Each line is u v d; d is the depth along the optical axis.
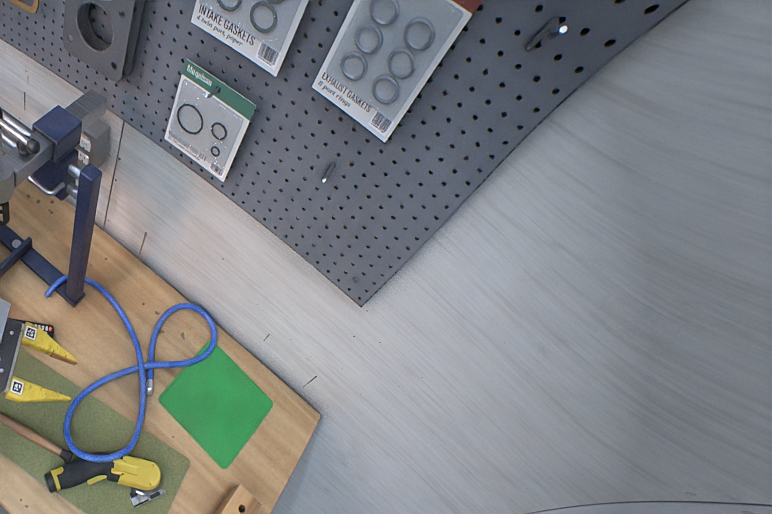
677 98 0.398
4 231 1.242
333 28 0.578
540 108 0.454
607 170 0.456
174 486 1.028
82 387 1.103
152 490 1.014
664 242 0.461
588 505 0.726
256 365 1.179
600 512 0.716
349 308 0.897
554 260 0.550
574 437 0.671
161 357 1.158
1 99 1.243
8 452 1.018
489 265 0.630
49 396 0.750
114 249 1.273
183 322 1.205
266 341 1.141
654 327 0.512
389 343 0.873
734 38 0.368
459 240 0.647
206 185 0.964
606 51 0.394
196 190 0.992
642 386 0.559
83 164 1.103
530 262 0.578
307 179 0.767
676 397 0.542
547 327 0.609
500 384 0.728
